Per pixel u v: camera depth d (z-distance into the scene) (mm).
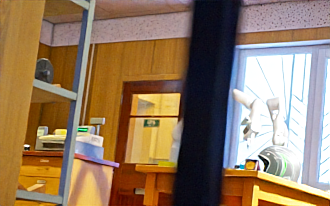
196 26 595
